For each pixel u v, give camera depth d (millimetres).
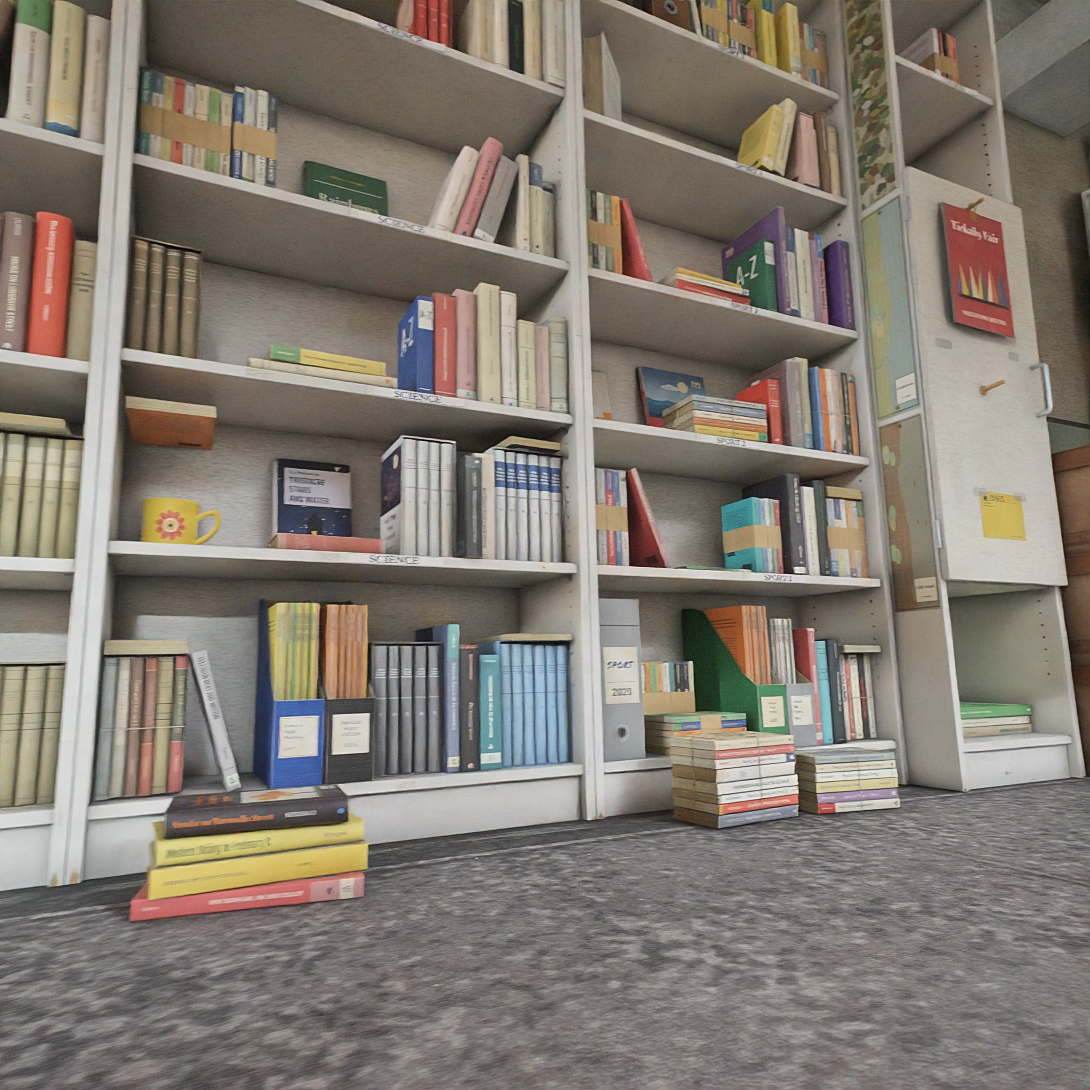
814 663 1672
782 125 1867
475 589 1619
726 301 1704
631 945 744
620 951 729
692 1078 504
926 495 1712
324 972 695
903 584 1752
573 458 1473
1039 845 1135
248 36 1432
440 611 1578
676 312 1720
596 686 1402
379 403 1348
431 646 1325
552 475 1492
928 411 1726
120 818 1068
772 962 697
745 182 1833
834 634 1898
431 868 1052
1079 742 1795
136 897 868
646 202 1900
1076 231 3524
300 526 1434
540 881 975
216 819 894
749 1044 548
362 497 1542
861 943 742
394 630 1530
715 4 1880
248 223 1356
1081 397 3341
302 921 840
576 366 1490
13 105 1147
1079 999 618
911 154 2243
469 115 1636
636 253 1648
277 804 924
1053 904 858
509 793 1321
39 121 1161
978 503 1738
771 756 1347
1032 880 952
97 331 1128
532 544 1446
